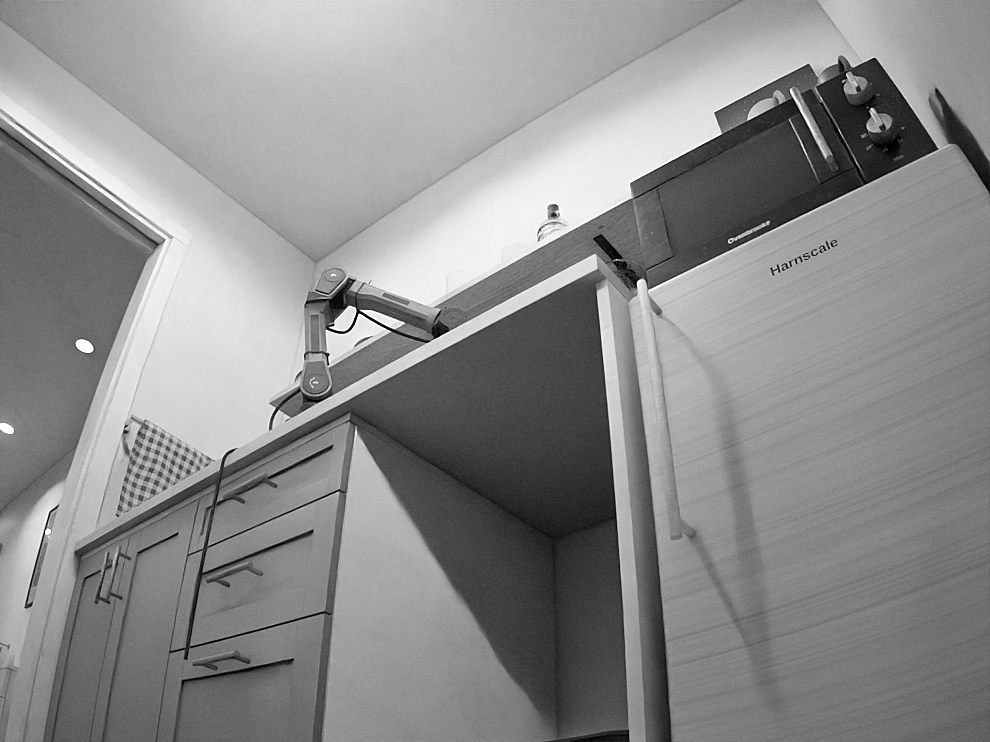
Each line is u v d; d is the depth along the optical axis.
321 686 0.998
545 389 1.219
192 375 2.380
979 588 0.543
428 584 1.258
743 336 0.850
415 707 1.118
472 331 1.123
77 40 2.224
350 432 1.254
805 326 0.799
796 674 0.620
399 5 2.217
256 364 2.632
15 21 2.123
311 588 1.107
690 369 0.878
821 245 0.835
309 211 2.889
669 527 0.742
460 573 1.335
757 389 0.803
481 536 1.425
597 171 2.177
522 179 2.412
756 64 1.958
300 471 1.294
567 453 1.360
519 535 1.525
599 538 1.547
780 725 0.603
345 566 1.127
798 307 0.817
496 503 1.502
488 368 1.181
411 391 1.228
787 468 0.733
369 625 1.116
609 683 1.358
